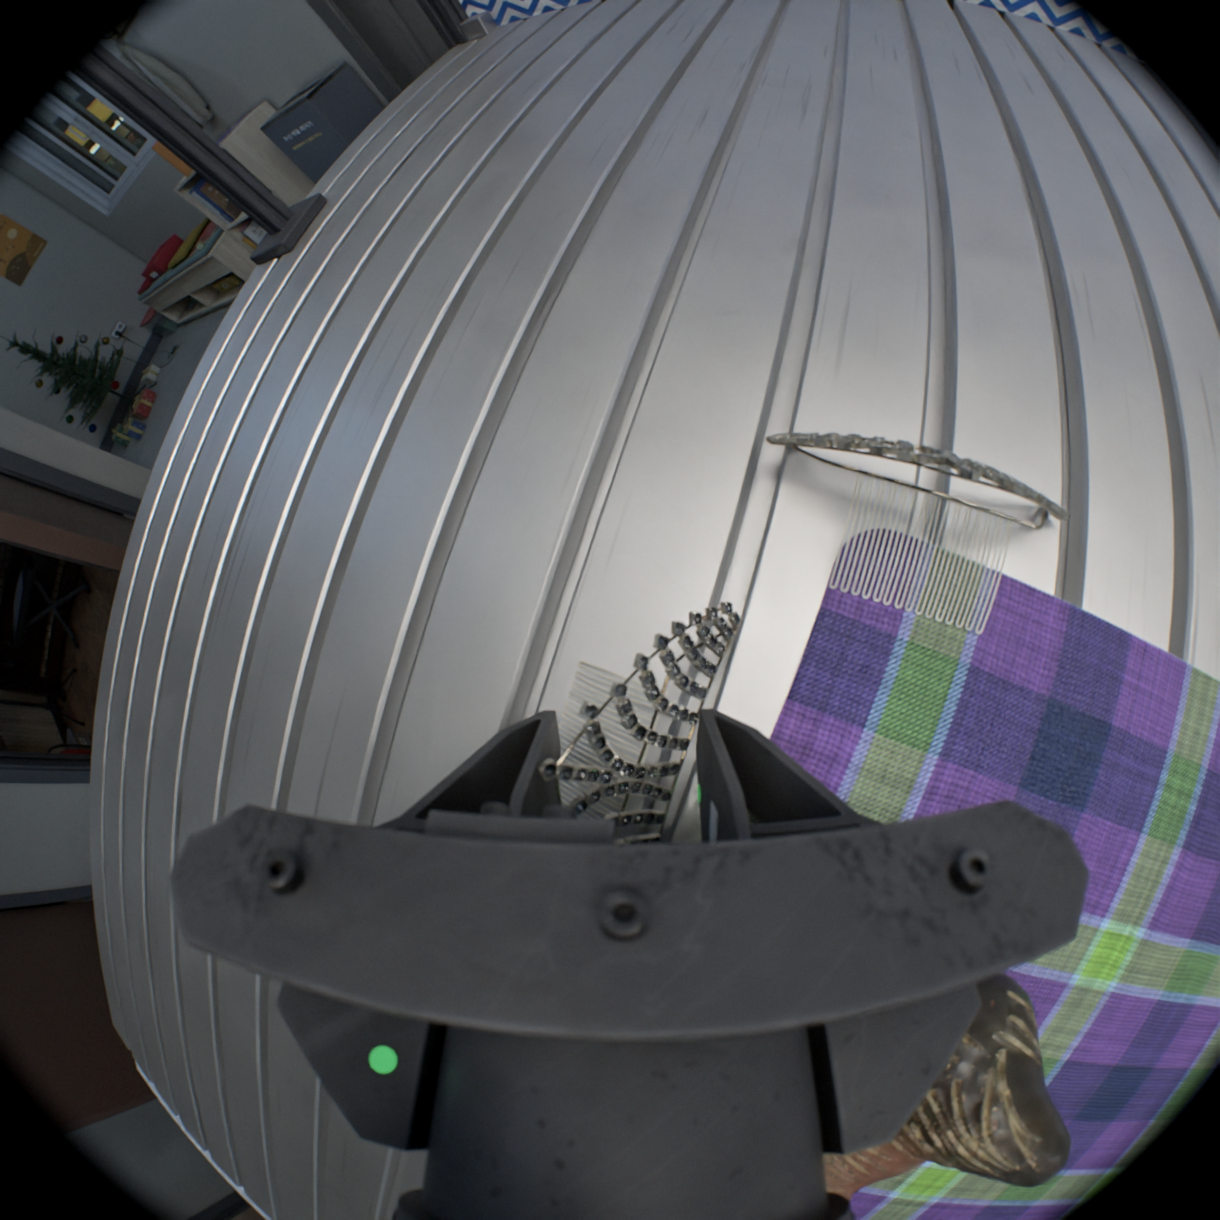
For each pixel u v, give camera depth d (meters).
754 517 0.148
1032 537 0.110
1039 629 0.105
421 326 0.196
